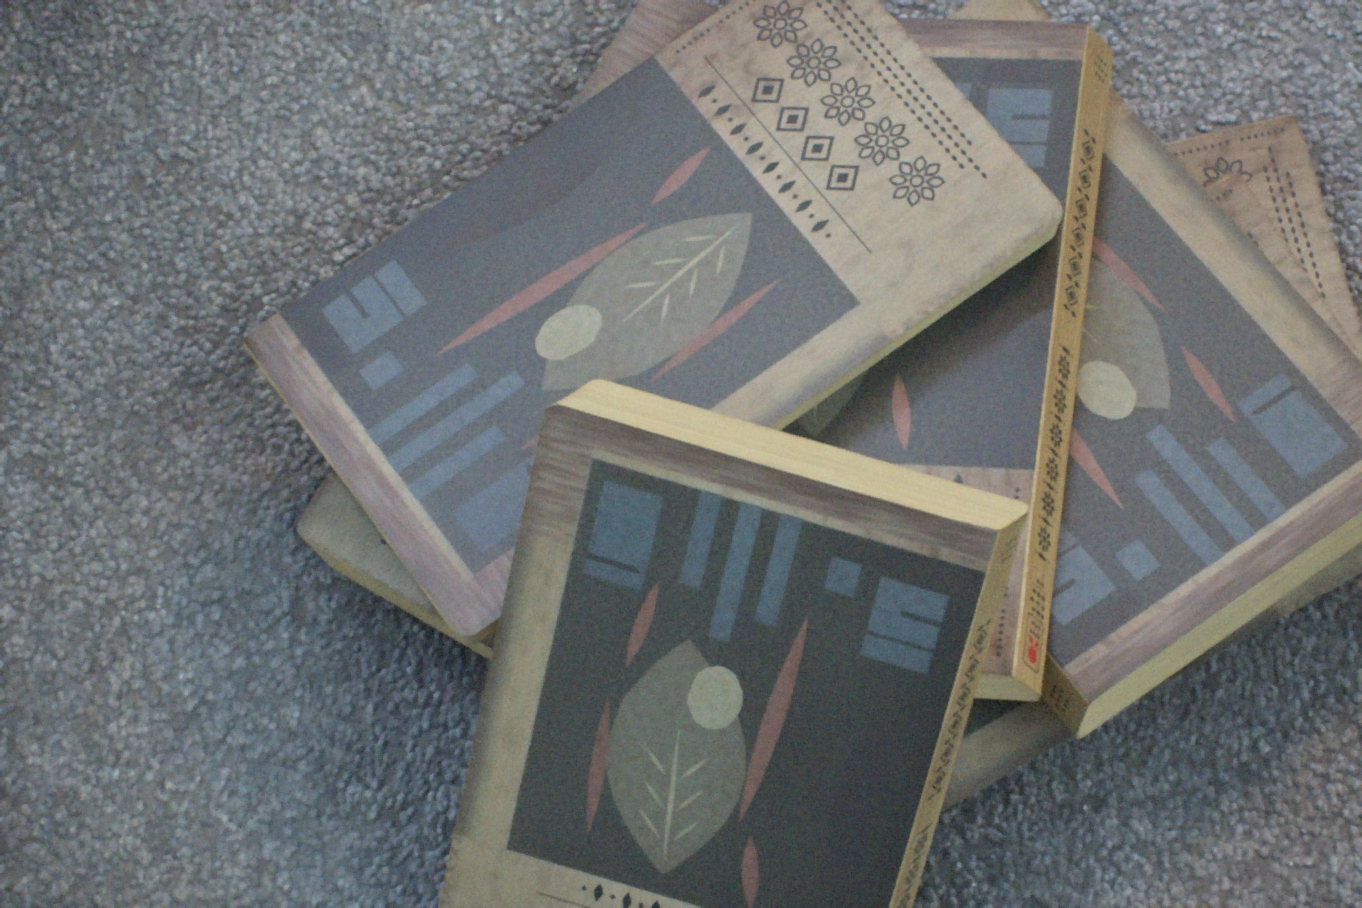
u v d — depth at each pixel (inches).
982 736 38.28
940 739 36.23
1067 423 37.91
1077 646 37.09
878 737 36.29
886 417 37.75
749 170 38.47
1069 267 38.30
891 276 37.68
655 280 38.12
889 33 38.85
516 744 37.09
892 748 36.32
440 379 38.06
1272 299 38.47
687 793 37.01
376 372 38.21
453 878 38.03
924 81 38.53
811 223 38.09
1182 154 41.20
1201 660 38.42
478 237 38.67
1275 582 37.34
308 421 38.09
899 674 35.90
